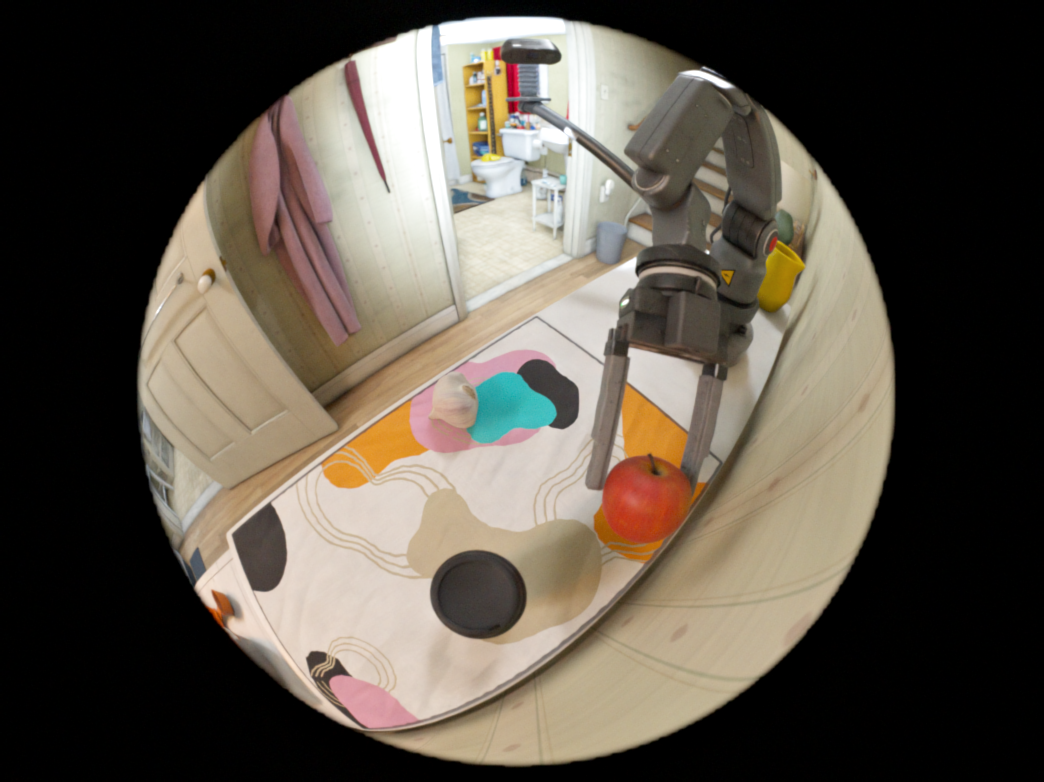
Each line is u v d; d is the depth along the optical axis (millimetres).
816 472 114
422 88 675
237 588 229
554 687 170
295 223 721
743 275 307
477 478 328
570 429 360
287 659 170
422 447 352
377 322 1321
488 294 1799
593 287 523
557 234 2268
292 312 985
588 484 214
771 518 138
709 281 183
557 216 2102
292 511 299
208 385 725
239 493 1065
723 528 209
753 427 362
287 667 168
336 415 1335
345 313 1028
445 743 103
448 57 1709
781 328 467
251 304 824
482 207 2688
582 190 1618
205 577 211
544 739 79
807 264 590
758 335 453
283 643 186
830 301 228
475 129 2697
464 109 2479
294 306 977
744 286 317
